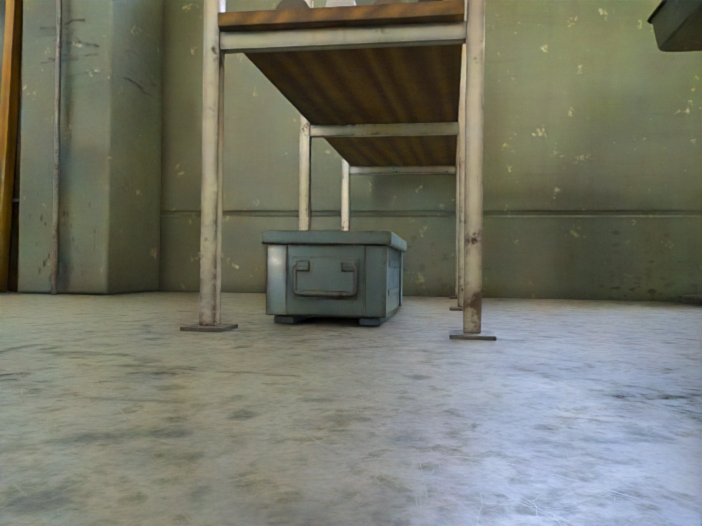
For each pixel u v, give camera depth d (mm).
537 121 2041
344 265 970
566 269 2018
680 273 1966
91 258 1894
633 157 1993
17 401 407
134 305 1411
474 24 829
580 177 2017
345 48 874
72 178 1909
